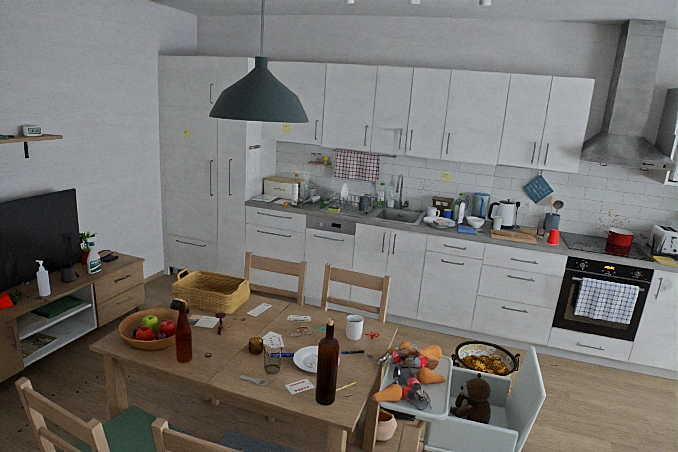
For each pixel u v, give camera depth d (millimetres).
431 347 1932
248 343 1972
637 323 3136
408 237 3556
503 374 2734
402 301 3704
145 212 4096
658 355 3137
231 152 3897
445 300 3579
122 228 3846
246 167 3894
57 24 2936
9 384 2628
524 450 2432
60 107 3076
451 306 3575
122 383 1935
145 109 3888
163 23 3915
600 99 3392
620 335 3195
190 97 3902
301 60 4107
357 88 3673
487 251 3376
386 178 4105
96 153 3451
